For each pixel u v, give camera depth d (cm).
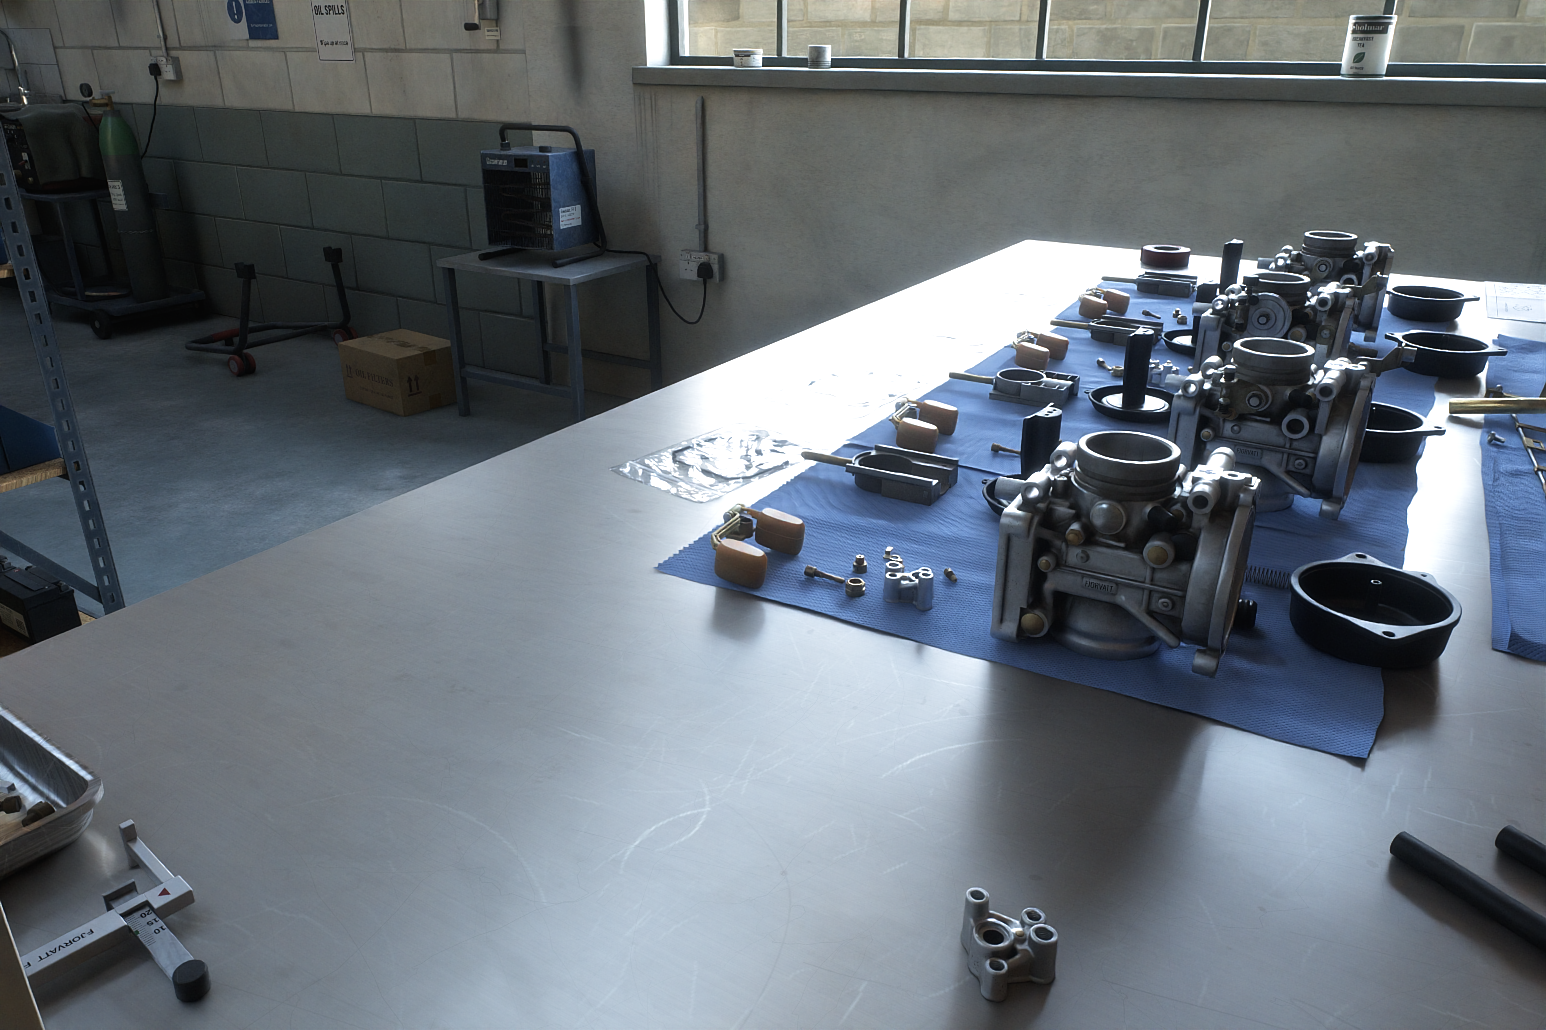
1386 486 73.0
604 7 343.3
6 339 467.6
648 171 355.0
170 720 48.3
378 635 55.1
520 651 53.7
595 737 47.1
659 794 43.6
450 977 35.1
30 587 205.5
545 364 399.9
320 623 56.3
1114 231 284.3
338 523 67.8
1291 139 256.4
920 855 40.3
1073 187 286.1
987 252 304.1
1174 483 50.5
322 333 472.4
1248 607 54.8
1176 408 68.3
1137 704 49.4
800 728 47.7
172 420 369.0
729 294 354.2
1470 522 67.8
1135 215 280.3
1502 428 83.5
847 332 111.3
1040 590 53.6
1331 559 62.8
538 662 52.7
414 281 430.9
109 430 359.7
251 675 51.7
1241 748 46.4
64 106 472.6
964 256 308.0
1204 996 34.4
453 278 355.4
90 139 476.3
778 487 73.1
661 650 53.8
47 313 189.4
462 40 377.9
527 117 374.1
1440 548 64.4
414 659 53.0
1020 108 286.6
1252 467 68.5
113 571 208.4
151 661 52.8
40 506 301.6
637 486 73.3
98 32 485.7
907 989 34.7
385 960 35.8
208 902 38.2
